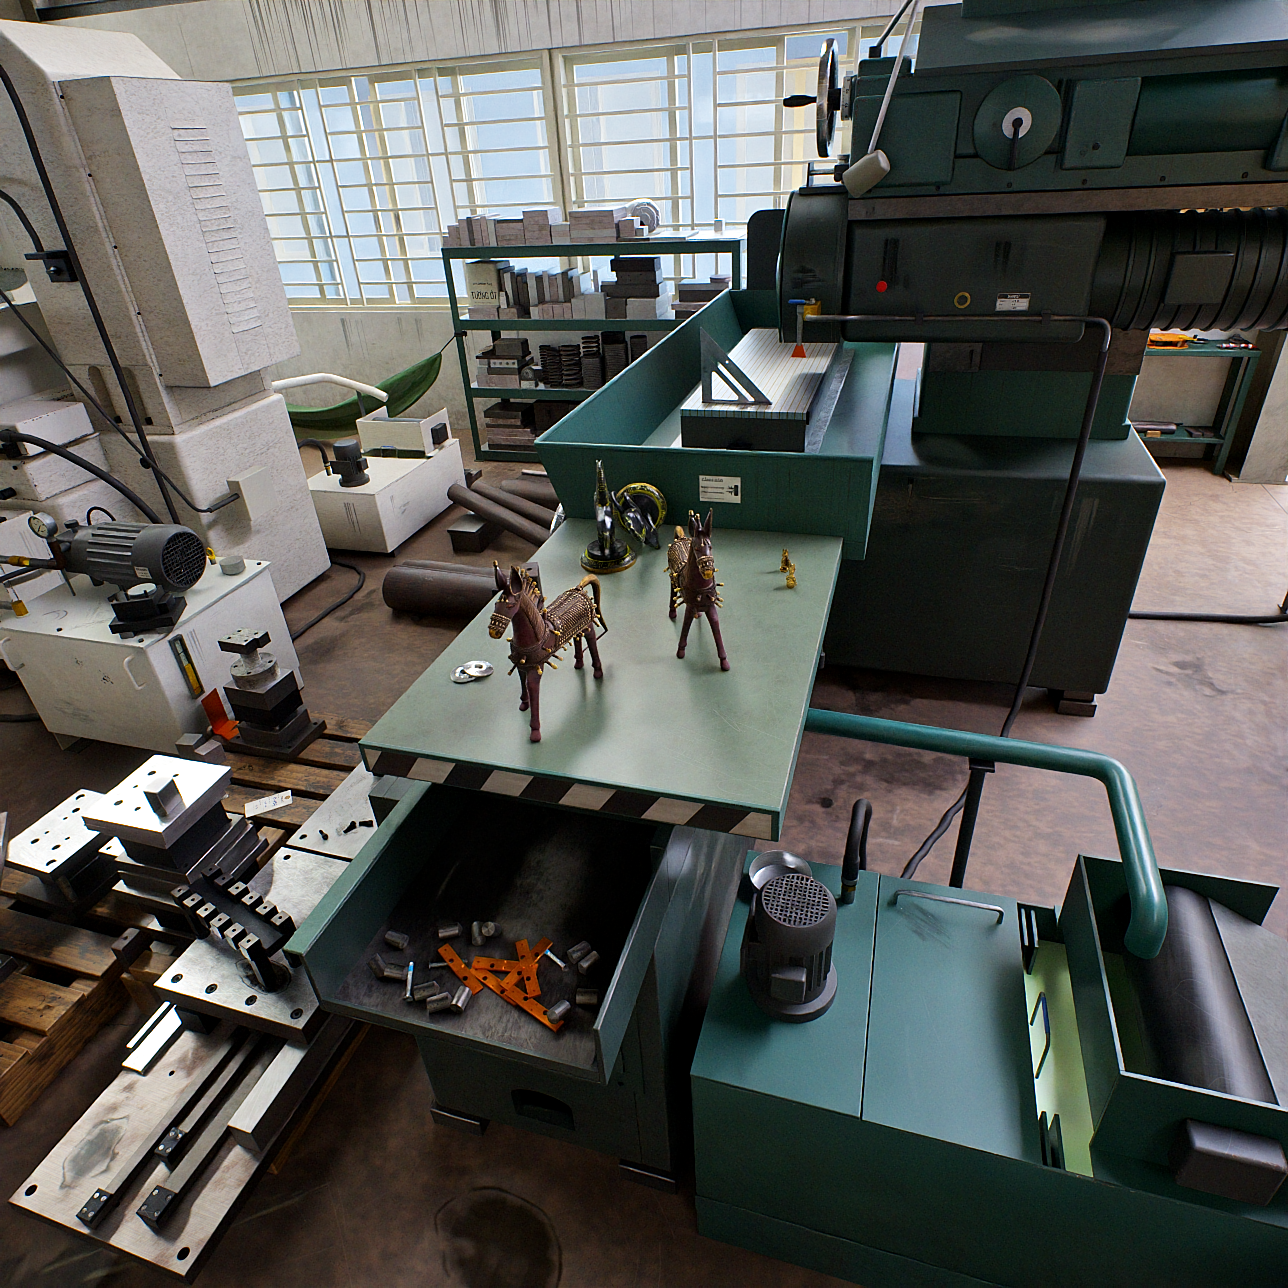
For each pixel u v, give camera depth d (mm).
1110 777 1278
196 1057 1597
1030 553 2380
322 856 1881
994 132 1856
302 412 5248
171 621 2355
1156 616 3071
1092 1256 1129
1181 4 1812
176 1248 1317
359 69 4685
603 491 1506
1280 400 3912
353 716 2827
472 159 4833
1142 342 2266
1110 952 1417
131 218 2554
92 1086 1732
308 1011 1540
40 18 5123
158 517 2804
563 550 1652
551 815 1358
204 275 2723
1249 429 4307
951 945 1348
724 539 1655
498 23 4360
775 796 1008
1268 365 4146
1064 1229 1116
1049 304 2035
